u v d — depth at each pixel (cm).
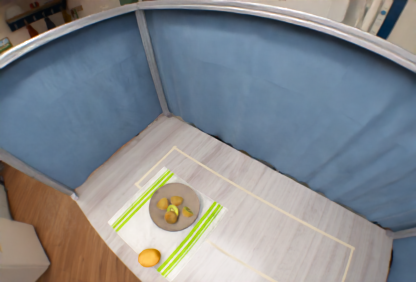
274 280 46.7
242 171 79.0
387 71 24.7
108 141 79.0
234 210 66.6
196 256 54.3
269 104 54.8
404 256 37.4
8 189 134.9
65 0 137.9
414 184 33.0
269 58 43.0
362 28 37.0
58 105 48.3
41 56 35.5
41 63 36.5
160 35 61.1
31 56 32.8
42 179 50.2
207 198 70.3
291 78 42.8
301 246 54.4
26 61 32.1
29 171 43.7
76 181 69.1
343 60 30.4
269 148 72.9
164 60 71.8
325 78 36.8
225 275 49.3
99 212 64.1
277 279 46.8
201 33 49.2
